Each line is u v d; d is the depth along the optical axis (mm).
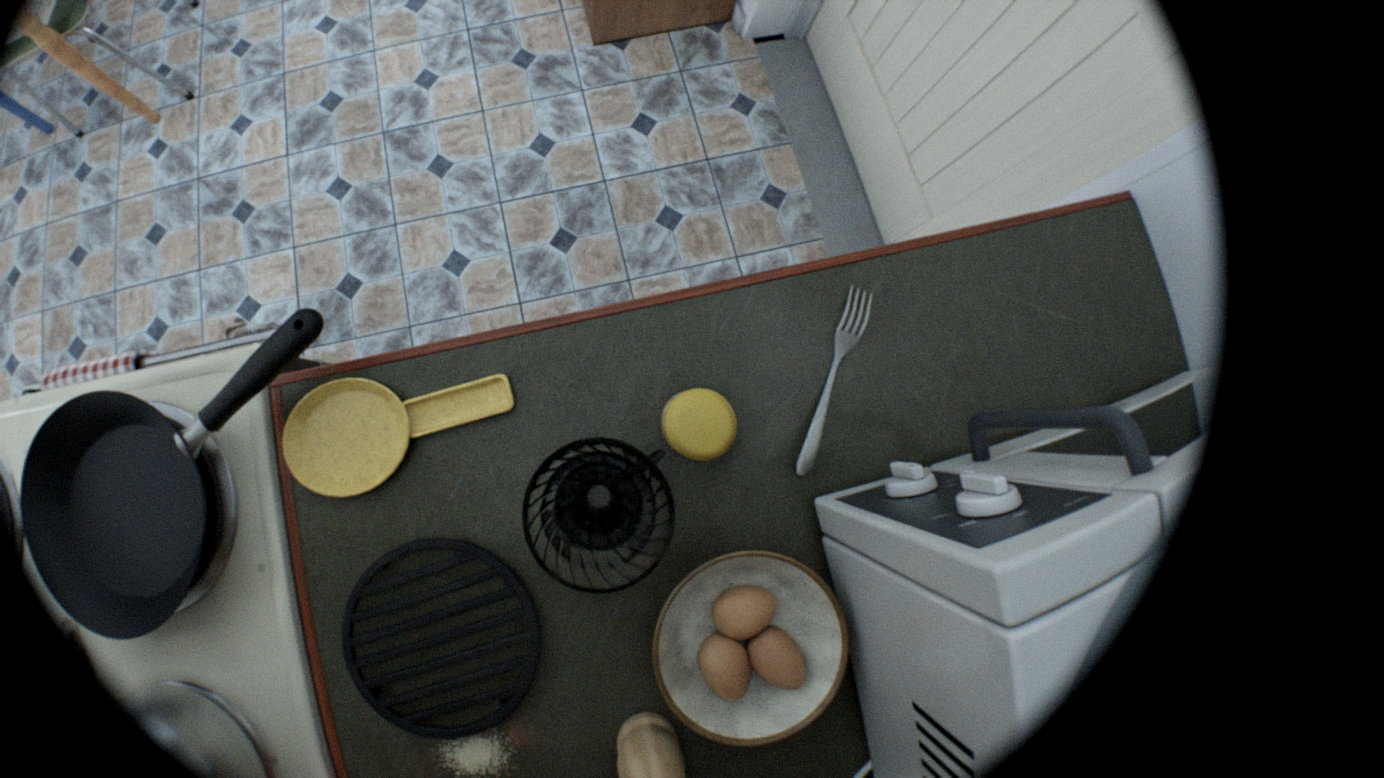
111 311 1485
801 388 520
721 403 466
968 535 285
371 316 1465
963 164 1109
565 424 517
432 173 1558
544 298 1466
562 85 1615
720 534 491
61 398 531
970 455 472
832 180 1527
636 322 538
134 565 478
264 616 483
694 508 497
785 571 444
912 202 1305
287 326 456
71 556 470
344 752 449
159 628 479
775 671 412
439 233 1515
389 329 1456
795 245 1486
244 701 463
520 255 1496
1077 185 825
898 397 515
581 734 452
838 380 521
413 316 1462
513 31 1663
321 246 1514
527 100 1606
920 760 326
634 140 1568
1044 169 888
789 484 500
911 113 1242
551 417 518
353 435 513
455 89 1620
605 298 1463
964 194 1128
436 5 1694
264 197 1554
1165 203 516
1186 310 508
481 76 1628
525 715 457
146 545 483
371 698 446
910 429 508
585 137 1574
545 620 477
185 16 1725
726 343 531
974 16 969
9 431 526
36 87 1692
